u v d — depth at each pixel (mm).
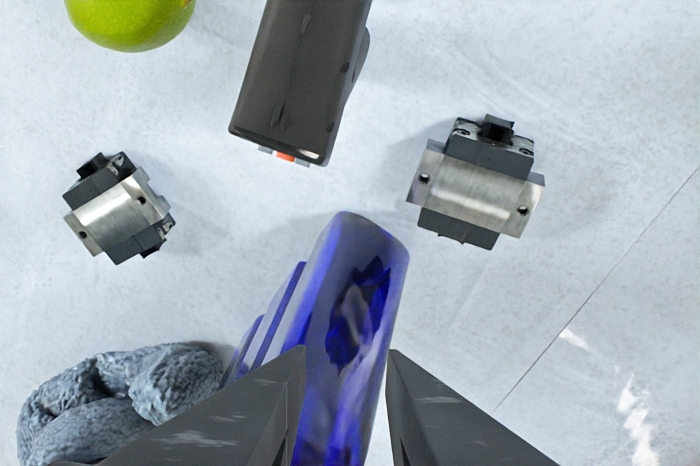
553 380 497
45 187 544
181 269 544
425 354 517
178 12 407
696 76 389
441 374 521
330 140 308
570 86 409
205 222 519
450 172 425
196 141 491
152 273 553
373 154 460
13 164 543
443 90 430
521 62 411
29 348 628
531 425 519
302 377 151
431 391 130
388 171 463
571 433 513
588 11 390
